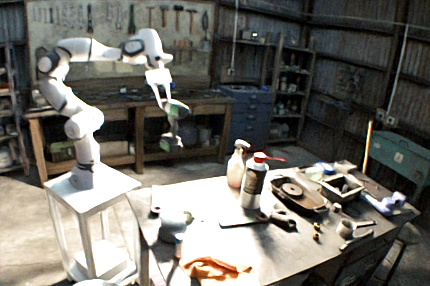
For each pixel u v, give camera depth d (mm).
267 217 1109
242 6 3134
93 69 3054
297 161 3814
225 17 3317
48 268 1981
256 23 3468
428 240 2225
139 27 2940
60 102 1197
